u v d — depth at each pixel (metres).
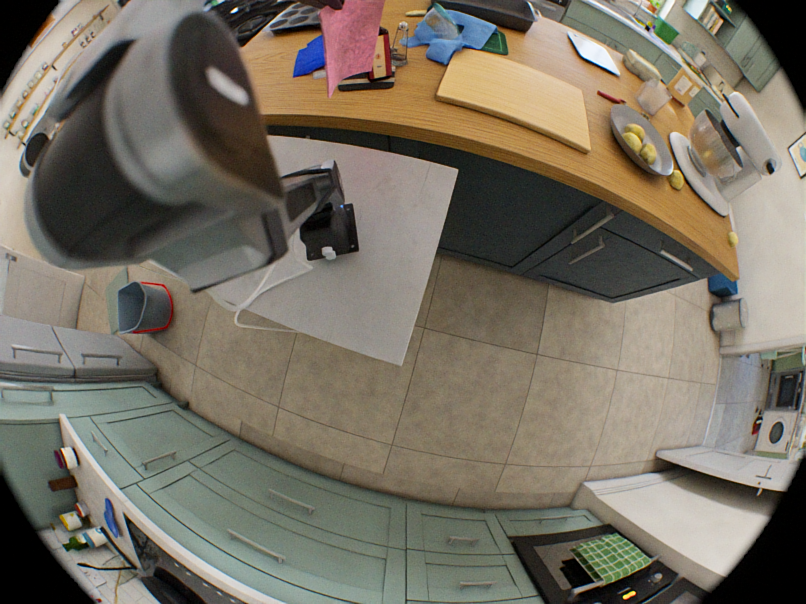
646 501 0.666
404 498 1.075
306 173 0.266
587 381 1.178
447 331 1.262
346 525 0.709
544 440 1.124
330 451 1.147
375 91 0.472
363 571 0.482
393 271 0.428
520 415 1.162
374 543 0.633
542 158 0.429
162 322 1.232
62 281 1.101
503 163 0.513
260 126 0.081
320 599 0.322
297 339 1.268
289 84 0.491
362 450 1.148
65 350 0.595
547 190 0.552
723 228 0.399
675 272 0.599
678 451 0.926
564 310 1.264
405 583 0.449
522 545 0.630
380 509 0.869
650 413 1.096
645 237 0.531
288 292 0.425
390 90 0.471
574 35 0.542
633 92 0.502
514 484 1.077
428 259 0.431
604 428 1.109
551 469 1.081
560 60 0.514
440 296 1.298
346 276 0.428
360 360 1.243
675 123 0.484
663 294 1.257
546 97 0.447
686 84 0.397
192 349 1.261
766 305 0.623
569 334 1.237
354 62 0.374
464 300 1.291
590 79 0.499
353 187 0.462
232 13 0.787
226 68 0.051
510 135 0.441
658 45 0.733
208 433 0.963
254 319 1.293
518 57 0.507
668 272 0.622
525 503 1.043
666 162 0.406
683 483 0.687
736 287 1.003
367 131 0.489
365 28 0.309
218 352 1.258
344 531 0.664
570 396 1.167
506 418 1.162
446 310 1.283
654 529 0.409
